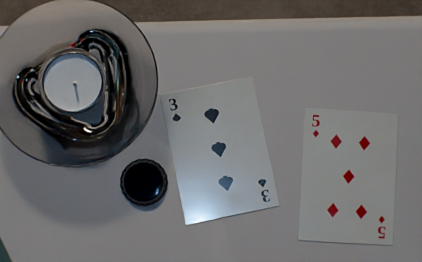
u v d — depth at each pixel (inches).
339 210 27.36
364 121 27.62
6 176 27.30
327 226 27.31
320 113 27.62
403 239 27.33
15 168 27.33
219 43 27.79
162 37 27.78
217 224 27.28
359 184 27.44
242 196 27.35
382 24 27.99
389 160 27.52
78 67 26.48
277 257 27.22
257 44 27.81
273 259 27.21
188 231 27.24
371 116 27.64
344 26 27.95
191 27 27.88
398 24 27.99
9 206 27.22
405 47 27.88
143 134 27.49
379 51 27.85
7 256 25.93
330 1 57.73
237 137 27.51
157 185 27.10
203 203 27.31
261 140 27.51
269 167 27.44
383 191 27.43
